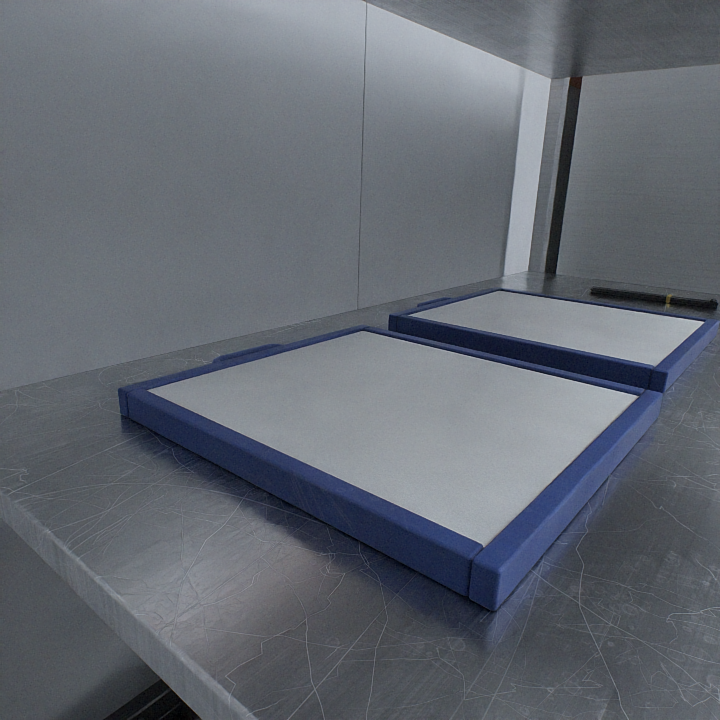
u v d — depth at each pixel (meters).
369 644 0.225
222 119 0.664
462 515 0.281
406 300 0.898
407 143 0.947
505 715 0.196
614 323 0.703
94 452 0.373
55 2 0.506
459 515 0.281
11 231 0.518
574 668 0.217
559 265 1.406
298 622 0.235
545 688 0.208
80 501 0.317
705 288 1.215
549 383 0.477
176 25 0.596
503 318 0.710
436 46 0.952
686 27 0.766
